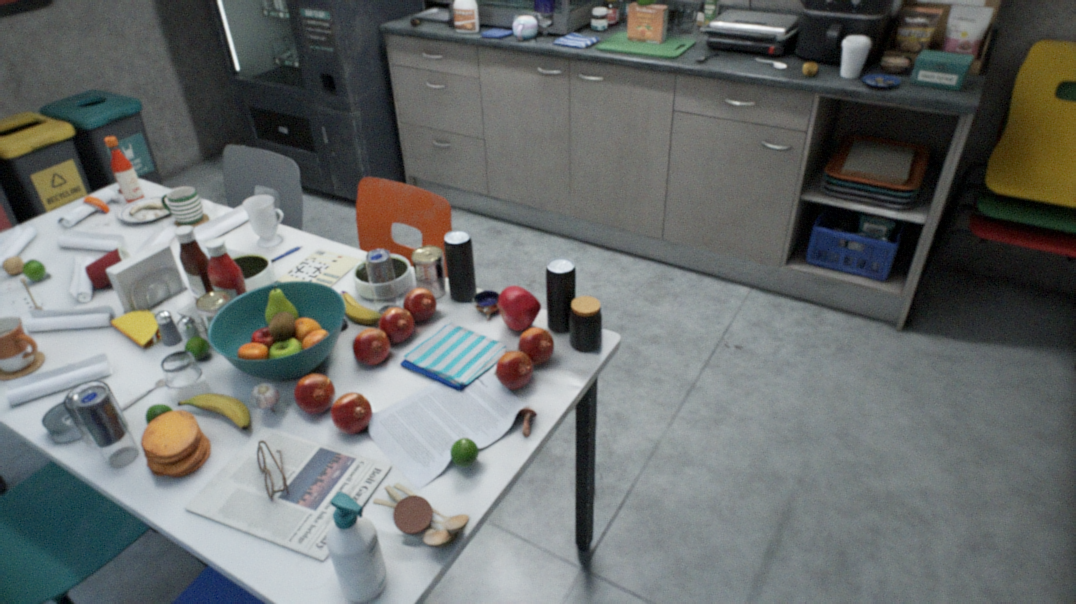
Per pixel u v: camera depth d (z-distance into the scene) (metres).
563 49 2.813
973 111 2.184
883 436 2.280
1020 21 2.490
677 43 2.777
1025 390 2.425
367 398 1.441
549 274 1.506
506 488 1.249
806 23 2.488
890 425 2.318
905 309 2.644
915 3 2.538
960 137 2.257
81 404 1.228
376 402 1.430
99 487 1.282
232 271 1.593
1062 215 2.338
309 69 3.336
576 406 1.664
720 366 2.586
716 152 2.717
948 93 2.255
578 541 1.953
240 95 3.700
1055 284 2.866
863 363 2.570
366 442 1.342
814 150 2.653
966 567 1.891
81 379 1.499
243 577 1.115
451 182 3.535
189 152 4.197
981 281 2.959
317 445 1.332
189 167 4.223
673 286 3.015
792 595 1.844
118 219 2.124
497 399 1.422
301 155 3.692
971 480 2.124
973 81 2.335
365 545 1.013
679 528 2.025
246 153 2.398
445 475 1.269
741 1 2.937
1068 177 2.394
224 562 1.139
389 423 1.379
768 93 2.501
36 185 3.122
